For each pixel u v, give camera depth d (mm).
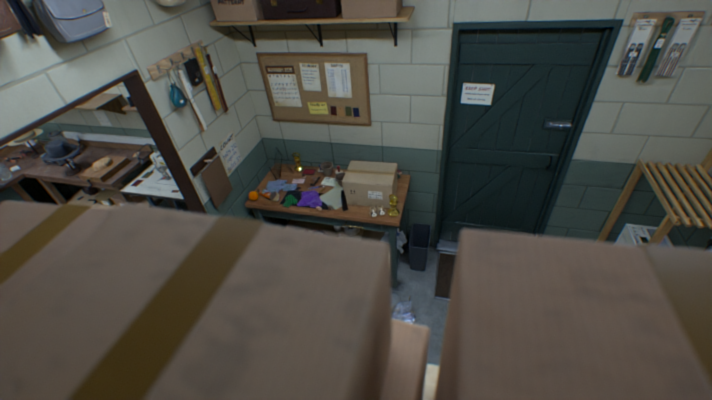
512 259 258
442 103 2522
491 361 203
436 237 3386
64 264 276
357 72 2523
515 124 2577
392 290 3137
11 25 1200
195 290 246
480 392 191
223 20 2270
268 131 3102
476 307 230
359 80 2558
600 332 211
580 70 2241
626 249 256
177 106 2052
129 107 3205
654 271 240
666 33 1884
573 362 199
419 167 2931
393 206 2576
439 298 3029
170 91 2089
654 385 187
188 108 2246
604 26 1975
